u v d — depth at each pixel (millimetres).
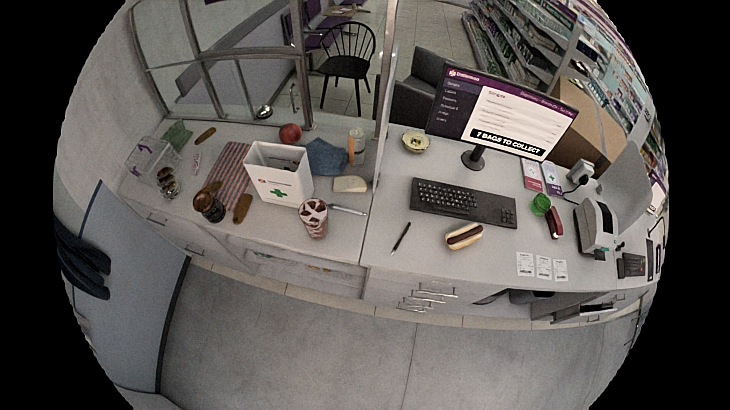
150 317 1187
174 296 1469
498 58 2860
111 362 621
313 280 1550
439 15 4369
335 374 1355
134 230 1076
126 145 927
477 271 796
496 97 684
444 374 1355
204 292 1558
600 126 1343
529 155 837
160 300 1314
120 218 954
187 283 1576
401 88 1634
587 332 1387
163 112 1157
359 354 1428
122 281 958
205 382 1220
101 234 802
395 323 1536
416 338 1486
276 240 832
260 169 728
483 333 1489
